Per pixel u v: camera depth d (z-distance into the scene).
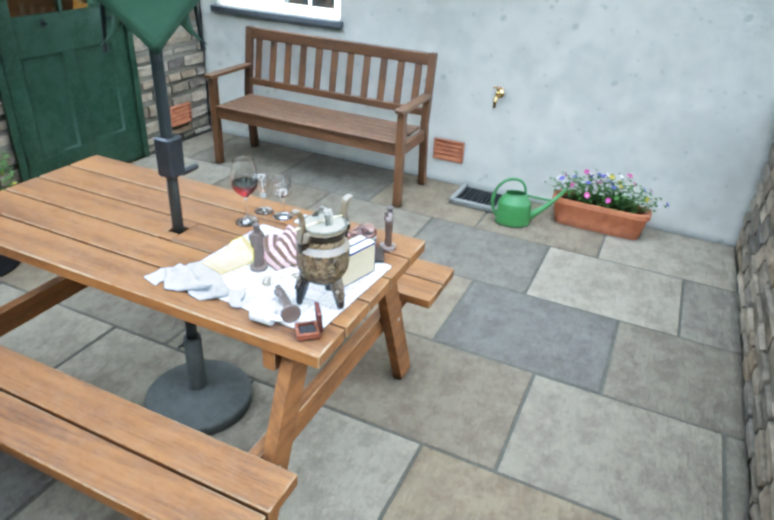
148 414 1.744
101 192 2.290
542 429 2.388
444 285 2.457
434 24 4.051
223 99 5.045
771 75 3.382
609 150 3.915
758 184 3.607
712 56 3.463
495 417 2.429
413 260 2.022
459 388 2.564
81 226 2.053
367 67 4.218
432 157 4.448
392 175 4.543
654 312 3.139
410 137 4.038
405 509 2.039
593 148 3.952
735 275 3.519
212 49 4.883
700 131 3.648
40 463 1.584
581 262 3.551
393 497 2.082
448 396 2.519
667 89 3.628
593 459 2.269
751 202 3.661
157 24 1.636
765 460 2.108
